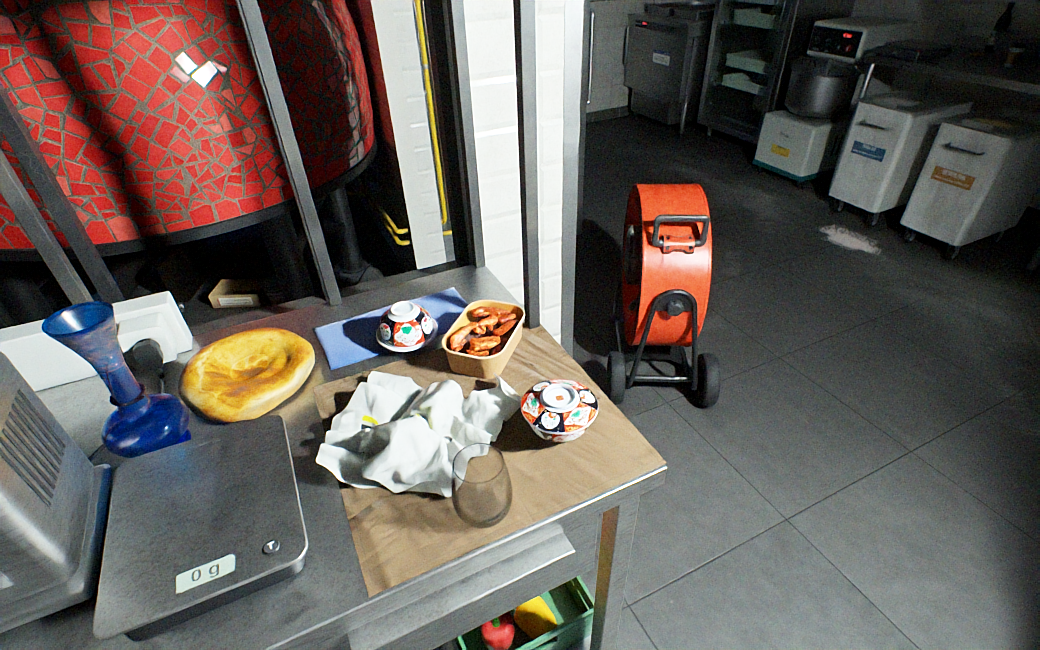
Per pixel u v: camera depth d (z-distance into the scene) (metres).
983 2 3.203
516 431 0.851
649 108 4.943
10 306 1.908
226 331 1.087
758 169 4.098
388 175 2.555
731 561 1.617
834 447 1.955
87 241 1.020
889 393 2.169
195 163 1.545
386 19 1.975
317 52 1.733
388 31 1.999
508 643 1.198
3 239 1.528
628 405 2.151
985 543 1.643
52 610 0.621
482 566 0.708
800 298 2.726
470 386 0.938
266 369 0.948
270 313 1.256
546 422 0.778
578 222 3.005
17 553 0.580
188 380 0.899
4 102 0.861
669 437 2.012
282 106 0.910
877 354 2.364
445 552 0.689
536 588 0.822
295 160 0.963
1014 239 3.163
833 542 1.658
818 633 1.448
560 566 0.745
